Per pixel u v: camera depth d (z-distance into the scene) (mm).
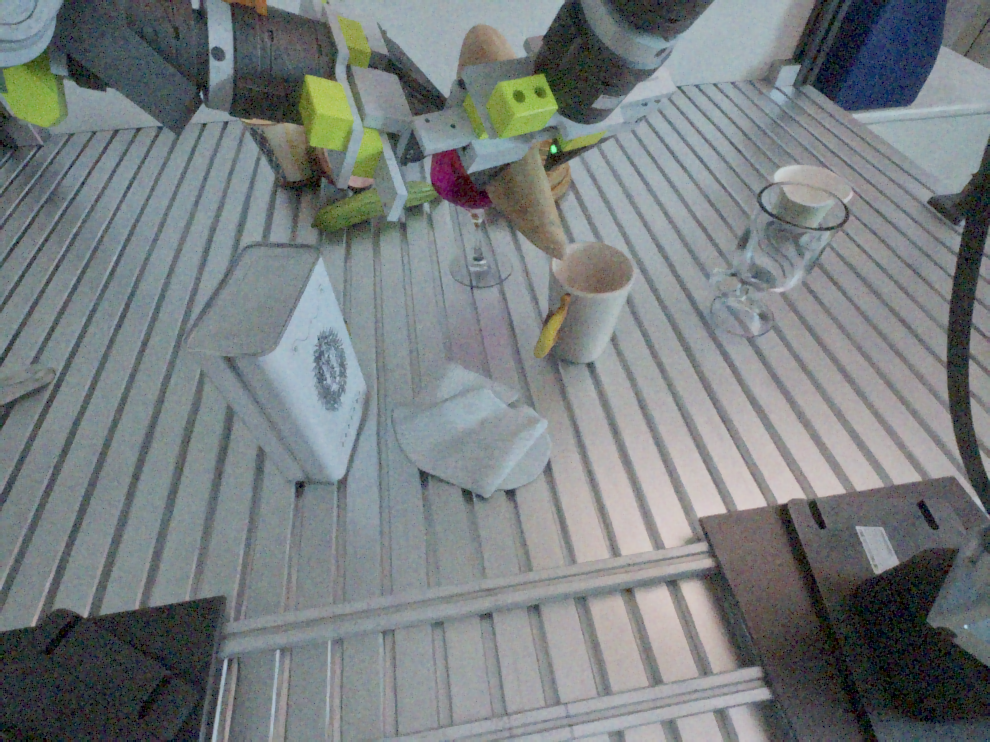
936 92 1181
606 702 320
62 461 464
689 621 372
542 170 373
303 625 353
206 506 428
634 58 242
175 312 577
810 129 846
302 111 264
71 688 313
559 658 353
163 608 352
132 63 228
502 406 470
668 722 339
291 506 427
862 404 489
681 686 325
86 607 377
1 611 385
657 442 477
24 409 492
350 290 600
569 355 516
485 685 343
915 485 406
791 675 323
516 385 507
